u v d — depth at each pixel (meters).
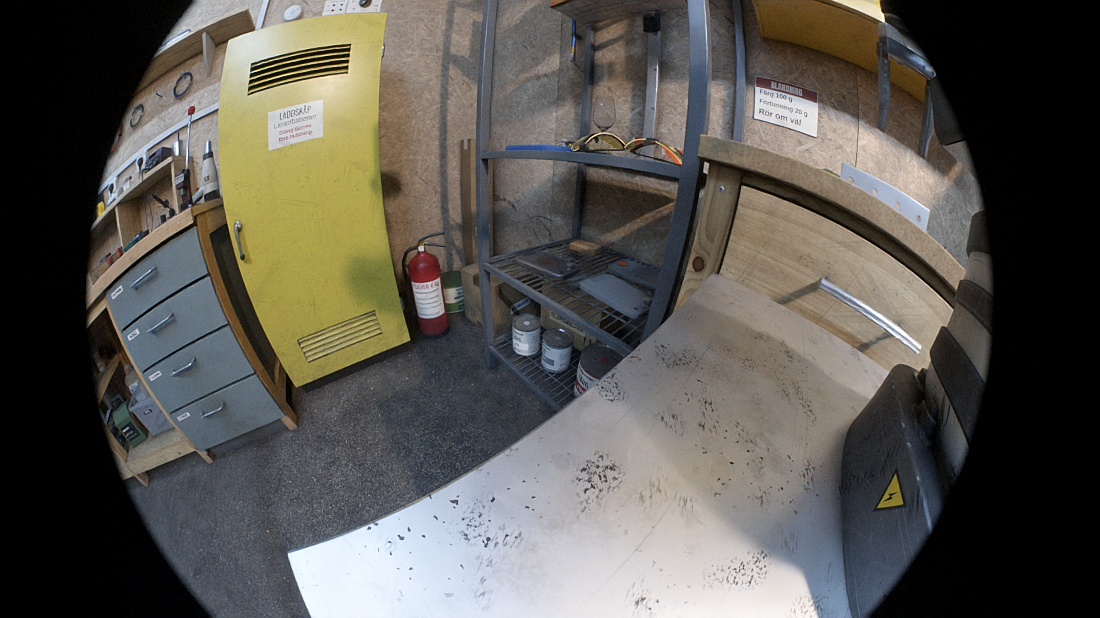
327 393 0.864
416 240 1.408
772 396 0.100
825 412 0.081
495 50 1.117
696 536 0.052
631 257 0.998
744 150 0.197
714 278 0.234
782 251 0.205
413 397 0.942
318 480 0.535
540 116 1.094
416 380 1.022
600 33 0.691
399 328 1.049
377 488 0.589
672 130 0.702
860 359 0.112
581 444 0.088
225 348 0.397
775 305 0.192
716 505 0.060
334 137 0.571
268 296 0.587
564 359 0.915
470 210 1.396
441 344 1.241
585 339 1.005
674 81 0.611
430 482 0.653
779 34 0.245
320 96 0.463
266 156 0.422
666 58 0.584
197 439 0.265
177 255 0.202
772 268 0.220
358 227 0.770
